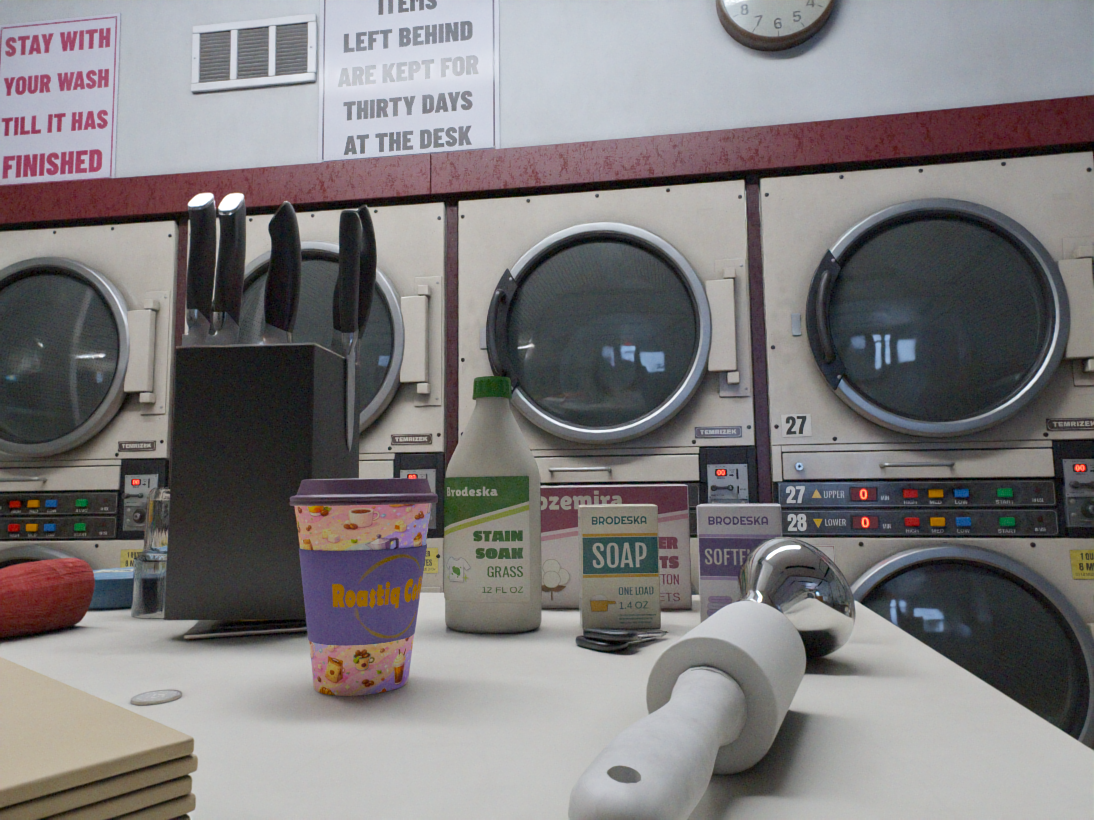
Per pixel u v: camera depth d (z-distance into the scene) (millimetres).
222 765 313
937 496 1935
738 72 2160
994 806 266
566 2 2263
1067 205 1968
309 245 2241
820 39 2133
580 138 2213
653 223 2133
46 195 2426
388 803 272
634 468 2067
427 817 260
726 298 2039
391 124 2308
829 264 1992
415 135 2292
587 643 522
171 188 2360
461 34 2302
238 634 584
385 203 2301
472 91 2277
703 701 272
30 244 2442
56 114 2496
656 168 2126
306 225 2300
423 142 2285
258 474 596
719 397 2055
